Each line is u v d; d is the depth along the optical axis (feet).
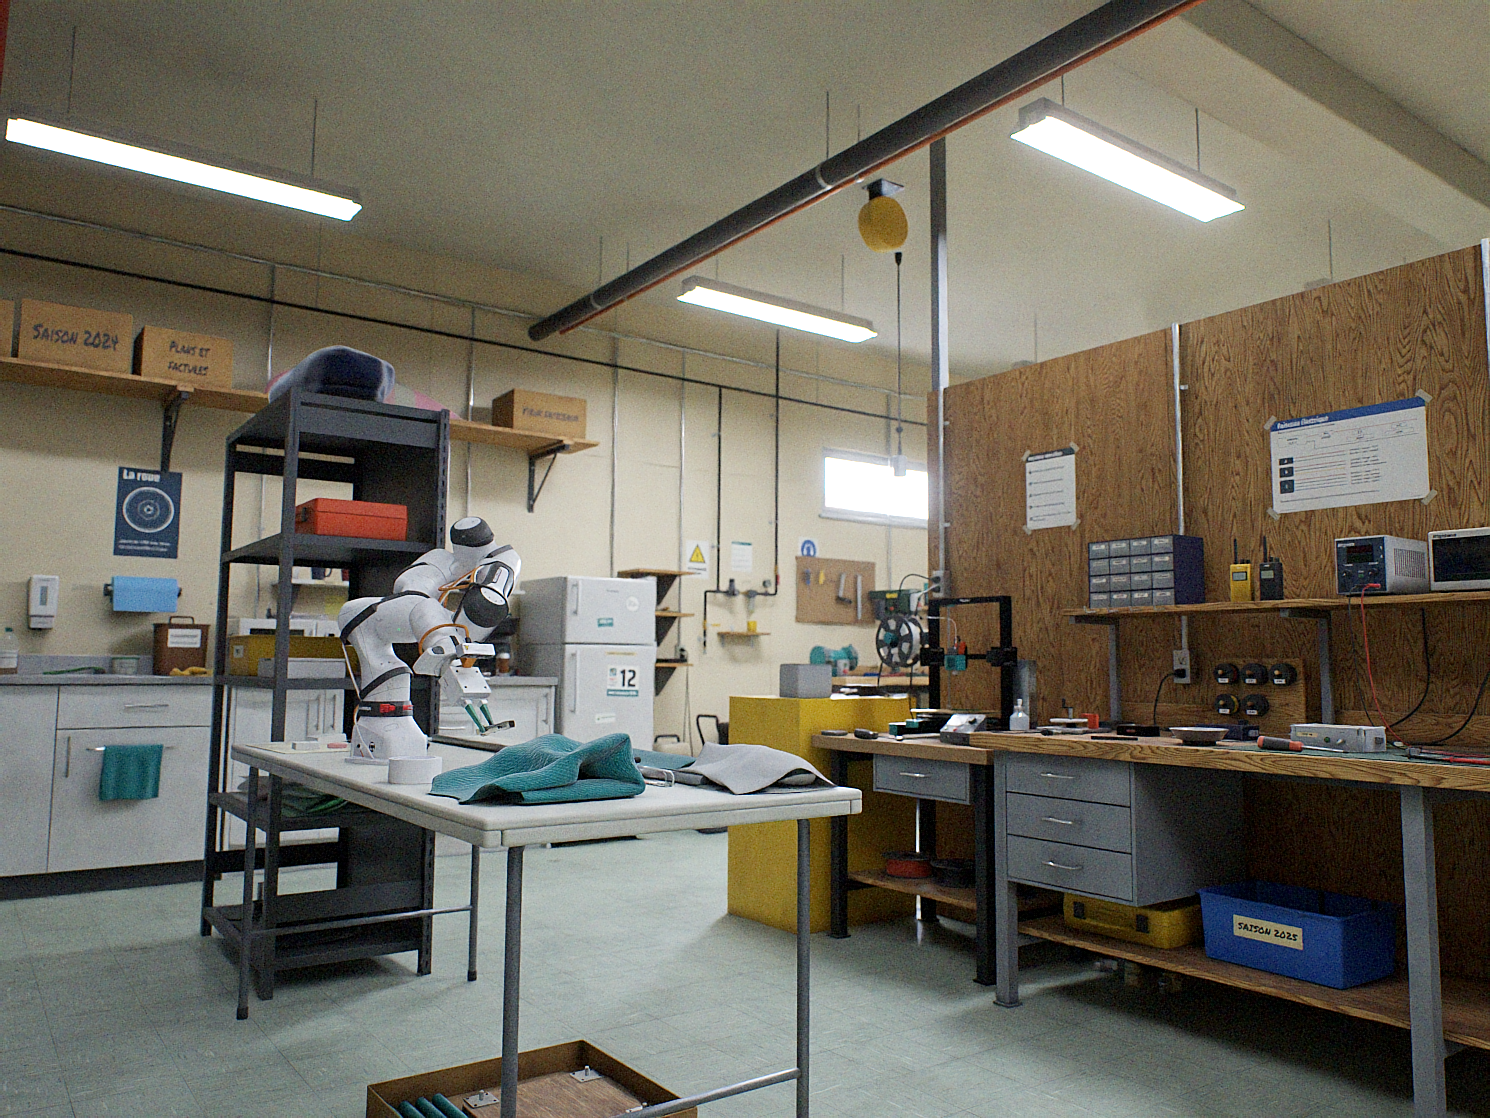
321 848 13.588
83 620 16.781
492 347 21.100
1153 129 15.562
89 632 16.817
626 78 14.341
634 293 19.586
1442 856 9.421
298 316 19.001
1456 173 15.770
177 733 15.643
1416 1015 7.496
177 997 10.372
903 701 14.281
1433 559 8.833
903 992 10.770
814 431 25.748
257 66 14.108
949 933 13.175
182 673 16.103
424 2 12.714
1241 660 10.638
